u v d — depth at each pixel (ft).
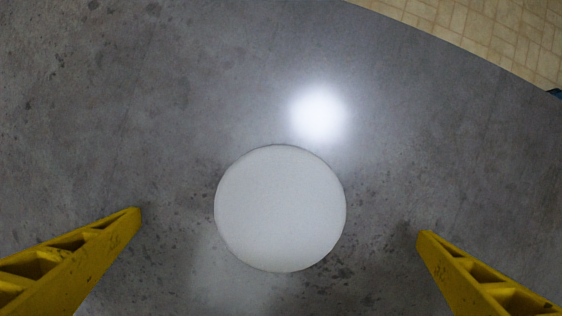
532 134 0.400
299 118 0.401
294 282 0.416
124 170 0.407
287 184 0.388
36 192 0.410
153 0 0.391
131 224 0.318
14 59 0.396
